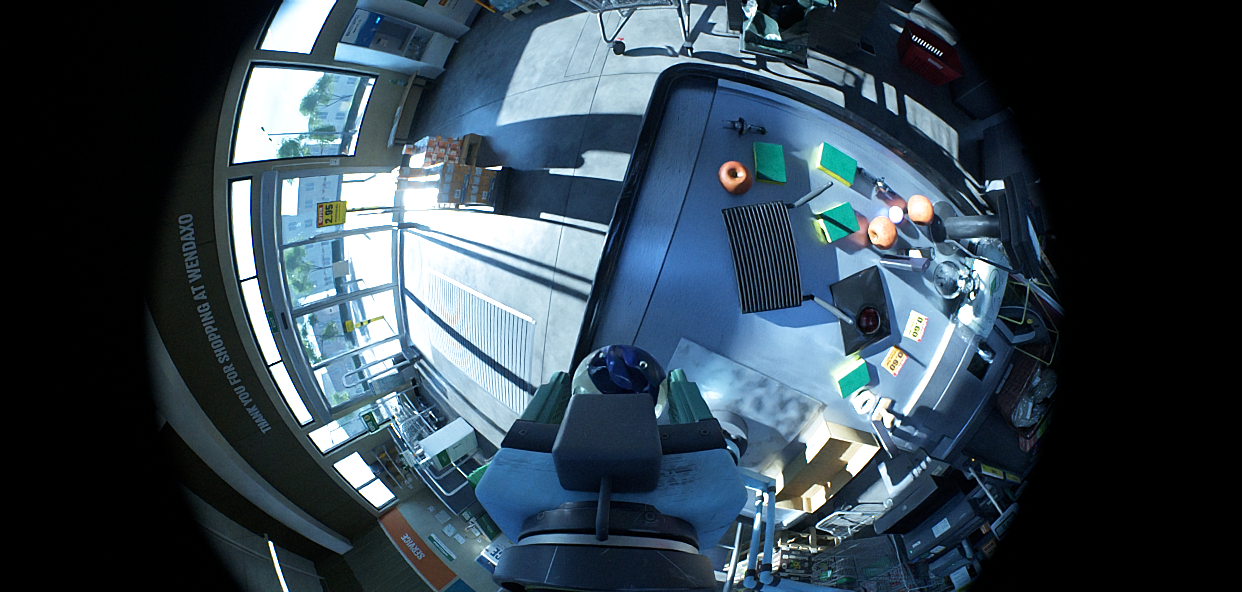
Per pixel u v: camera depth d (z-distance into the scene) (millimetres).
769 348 415
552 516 53
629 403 85
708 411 121
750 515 510
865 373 290
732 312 436
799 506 388
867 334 273
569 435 68
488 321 2126
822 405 371
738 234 363
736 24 401
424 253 2513
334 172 1441
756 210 329
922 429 190
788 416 410
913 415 215
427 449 2412
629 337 568
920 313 202
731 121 296
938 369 167
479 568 3007
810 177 285
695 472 70
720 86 293
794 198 317
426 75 1637
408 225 2481
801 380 391
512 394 2274
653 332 524
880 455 692
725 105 309
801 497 416
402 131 2048
